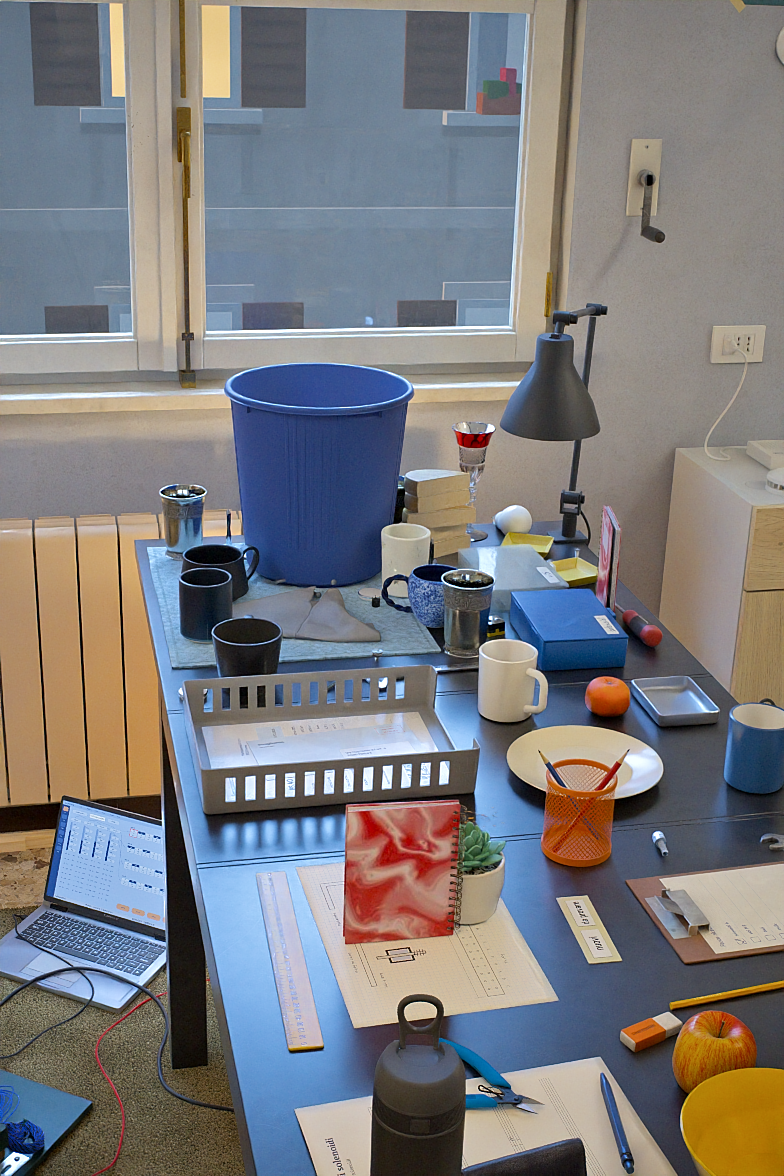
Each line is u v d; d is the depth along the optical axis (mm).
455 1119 1097
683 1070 1398
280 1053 1451
